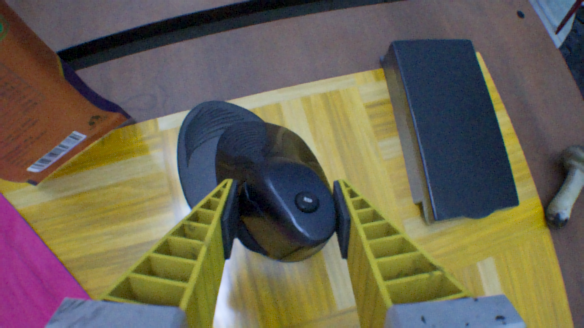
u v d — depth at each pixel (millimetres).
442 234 198
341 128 212
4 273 176
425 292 85
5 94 108
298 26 232
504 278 192
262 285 186
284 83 220
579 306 189
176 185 199
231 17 247
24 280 176
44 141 146
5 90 107
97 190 195
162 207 195
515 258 195
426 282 84
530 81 232
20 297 173
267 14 262
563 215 187
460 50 204
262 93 216
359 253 102
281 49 226
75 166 198
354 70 225
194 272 84
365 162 207
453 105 193
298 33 230
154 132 206
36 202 191
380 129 213
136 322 62
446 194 179
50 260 181
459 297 74
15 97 113
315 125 212
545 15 1194
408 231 198
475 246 197
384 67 220
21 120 125
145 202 195
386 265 91
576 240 201
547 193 209
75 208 192
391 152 210
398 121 210
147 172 200
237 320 181
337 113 215
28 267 178
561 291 190
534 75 233
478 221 201
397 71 201
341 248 124
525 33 244
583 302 190
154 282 81
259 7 245
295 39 229
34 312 172
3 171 141
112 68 218
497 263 194
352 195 137
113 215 192
